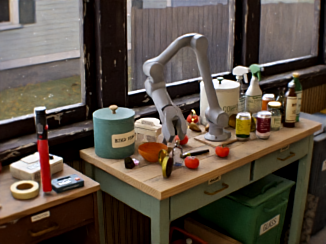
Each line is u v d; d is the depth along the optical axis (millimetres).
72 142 1998
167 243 1752
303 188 2436
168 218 1720
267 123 2081
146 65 1851
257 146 2028
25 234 1504
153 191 1643
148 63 1849
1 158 1745
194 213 2762
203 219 2485
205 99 2253
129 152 1910
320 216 2779
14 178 1696
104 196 2244
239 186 1989
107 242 2329
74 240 1876
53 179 1696
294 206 2504
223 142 2042
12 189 1553
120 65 2117
